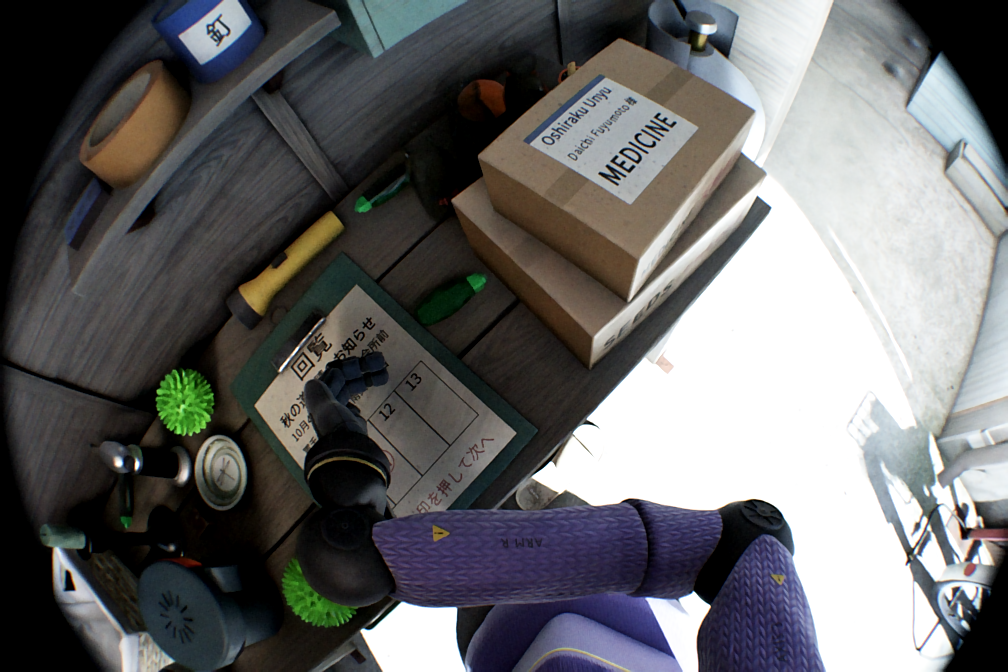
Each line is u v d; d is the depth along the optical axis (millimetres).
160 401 485
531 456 495
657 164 333
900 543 983
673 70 358
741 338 1196
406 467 498
